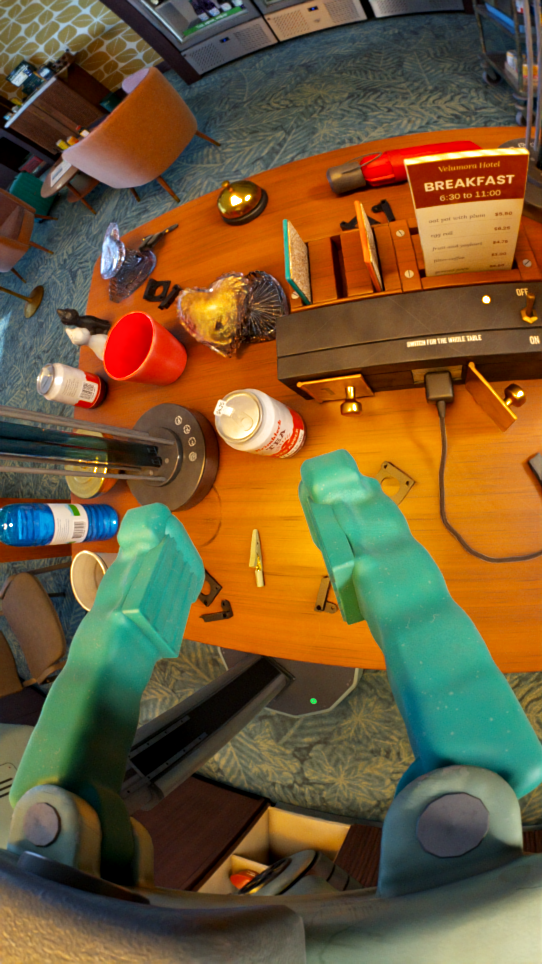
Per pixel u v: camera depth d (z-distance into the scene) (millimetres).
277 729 1388
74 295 2254
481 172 200
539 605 329
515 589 344
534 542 339
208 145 1838
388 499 92
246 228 535
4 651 1494
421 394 408
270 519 483
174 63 1801
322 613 443
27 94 2061
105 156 1389
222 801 1272
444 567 384
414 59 1218
